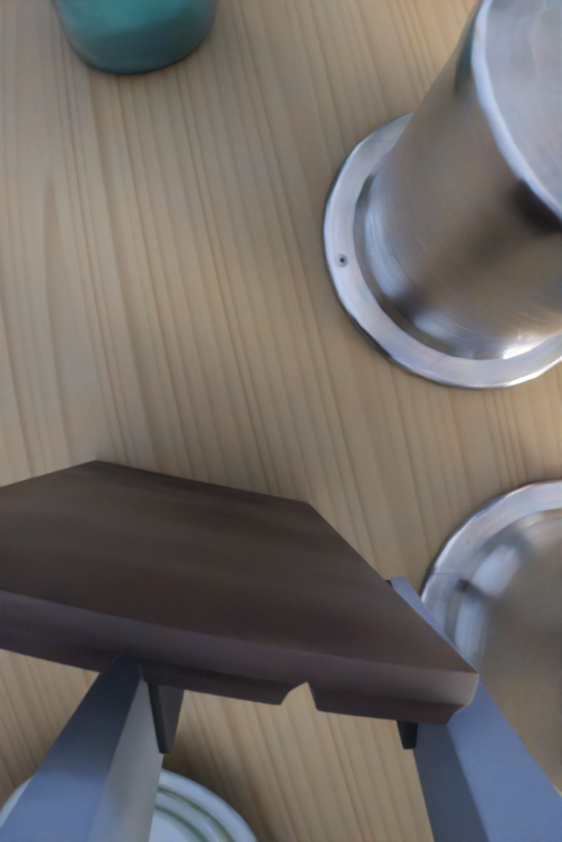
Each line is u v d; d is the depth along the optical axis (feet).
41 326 0.692
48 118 0.681
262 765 0.746
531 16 0.352
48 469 0.698
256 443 0.734
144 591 0.245
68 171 0.689
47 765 0.222
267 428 0.736
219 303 0.723
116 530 0.348
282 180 0.729
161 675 0.216
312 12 0.726
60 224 0.691
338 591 0.320
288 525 0.520
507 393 0.778
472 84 0.361
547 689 0.517
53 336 0.695
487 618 0.668
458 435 0.770
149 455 0.716
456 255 0.512
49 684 0.704
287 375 0.737
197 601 0.249
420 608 0.369
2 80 0.668
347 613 0.280
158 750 0.314
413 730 0.321
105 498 0.451
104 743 0.240
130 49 0.625
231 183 0.720
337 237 0.726
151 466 0.717
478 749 0.242
